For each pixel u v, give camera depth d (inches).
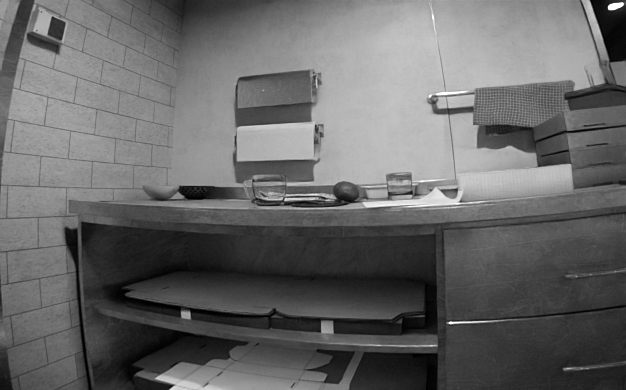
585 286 24.43
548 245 26.31
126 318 35.61
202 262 56.62
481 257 27.48
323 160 57.00
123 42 55.28
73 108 44.71
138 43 58.72
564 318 24.08
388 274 49.35
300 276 50.61
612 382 21.02
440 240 29.50
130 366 37.91
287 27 65.03
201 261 56.71
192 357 42.05
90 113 47.47
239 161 56.81
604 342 22.44
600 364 20.79
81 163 44.65
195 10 71.58
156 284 43.97
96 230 41.11
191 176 61.87
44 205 37.91
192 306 36.17
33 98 38.91
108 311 36.39
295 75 58.45
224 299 39.04
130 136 54.56
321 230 32.27
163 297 38.48
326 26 63.16
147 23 61.31
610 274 22.88
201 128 63.87
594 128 34.92
